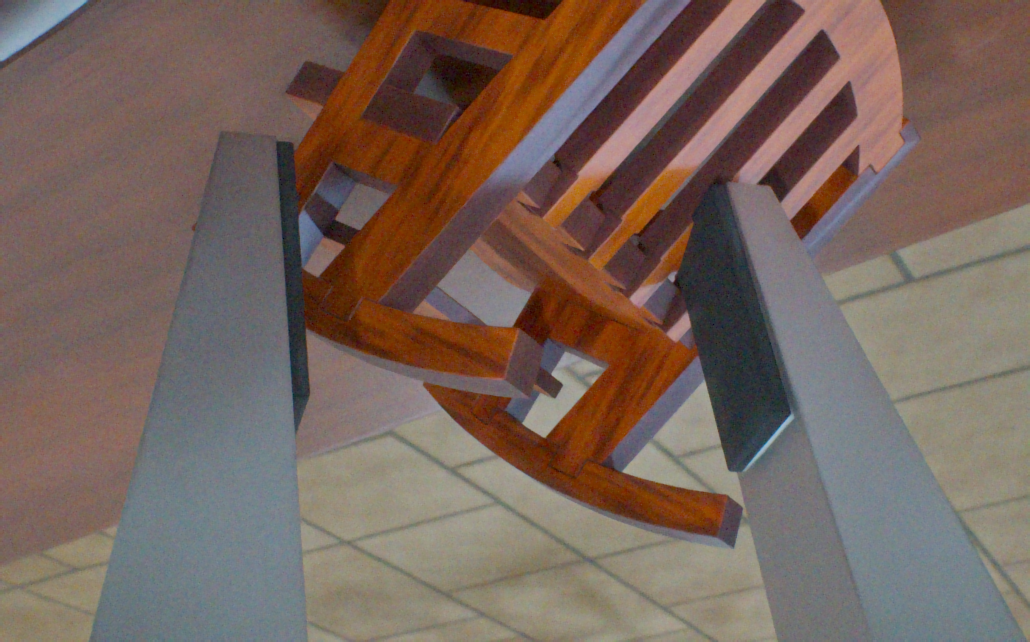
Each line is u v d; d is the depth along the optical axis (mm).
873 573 136
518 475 1982
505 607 2460
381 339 144
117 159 197
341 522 2107
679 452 1932
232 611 114
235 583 116
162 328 237
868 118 177
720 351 160
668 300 177
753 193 165
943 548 141
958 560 140
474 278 226
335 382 255
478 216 149
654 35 149
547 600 2435
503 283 228
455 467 1956
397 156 156
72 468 283
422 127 156
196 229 137
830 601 139
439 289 170
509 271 202
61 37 175
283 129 192
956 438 1920
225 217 139
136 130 191
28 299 228
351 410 265
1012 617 138
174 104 187
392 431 1853
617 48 147
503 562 2272
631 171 163
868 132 178
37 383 252
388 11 168
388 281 148
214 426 124
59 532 312
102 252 217
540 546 2217
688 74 155
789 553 147
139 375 251
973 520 2178
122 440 273
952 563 140
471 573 2311
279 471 123
